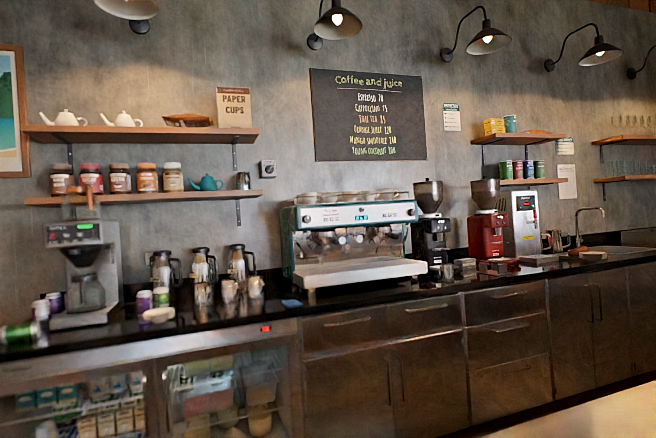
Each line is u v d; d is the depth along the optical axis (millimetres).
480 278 2035
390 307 1802
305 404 1764
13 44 1891
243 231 2252
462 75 2822
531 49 3061
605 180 3172
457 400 1918
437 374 1882
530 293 2099
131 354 1426
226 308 1719
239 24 2272
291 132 2366
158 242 2094
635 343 2382
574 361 2200
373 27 2579
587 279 2252
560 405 2262
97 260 1767
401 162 2628
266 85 2319
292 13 2386
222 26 2238
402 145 2617
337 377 1703
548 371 2130
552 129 3119
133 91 2069
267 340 1588
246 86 2278
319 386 1673
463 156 2808
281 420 2004
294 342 1627
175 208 2128
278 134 2338
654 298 2454
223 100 2019
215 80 2218
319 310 1661
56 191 1787
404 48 2658
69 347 1343
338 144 2455
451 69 2790
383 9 2608
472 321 1961
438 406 1879
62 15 1965
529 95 3042
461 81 2818
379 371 1774
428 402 1860
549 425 651
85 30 1999
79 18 1991
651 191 3525
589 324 2248
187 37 2171
